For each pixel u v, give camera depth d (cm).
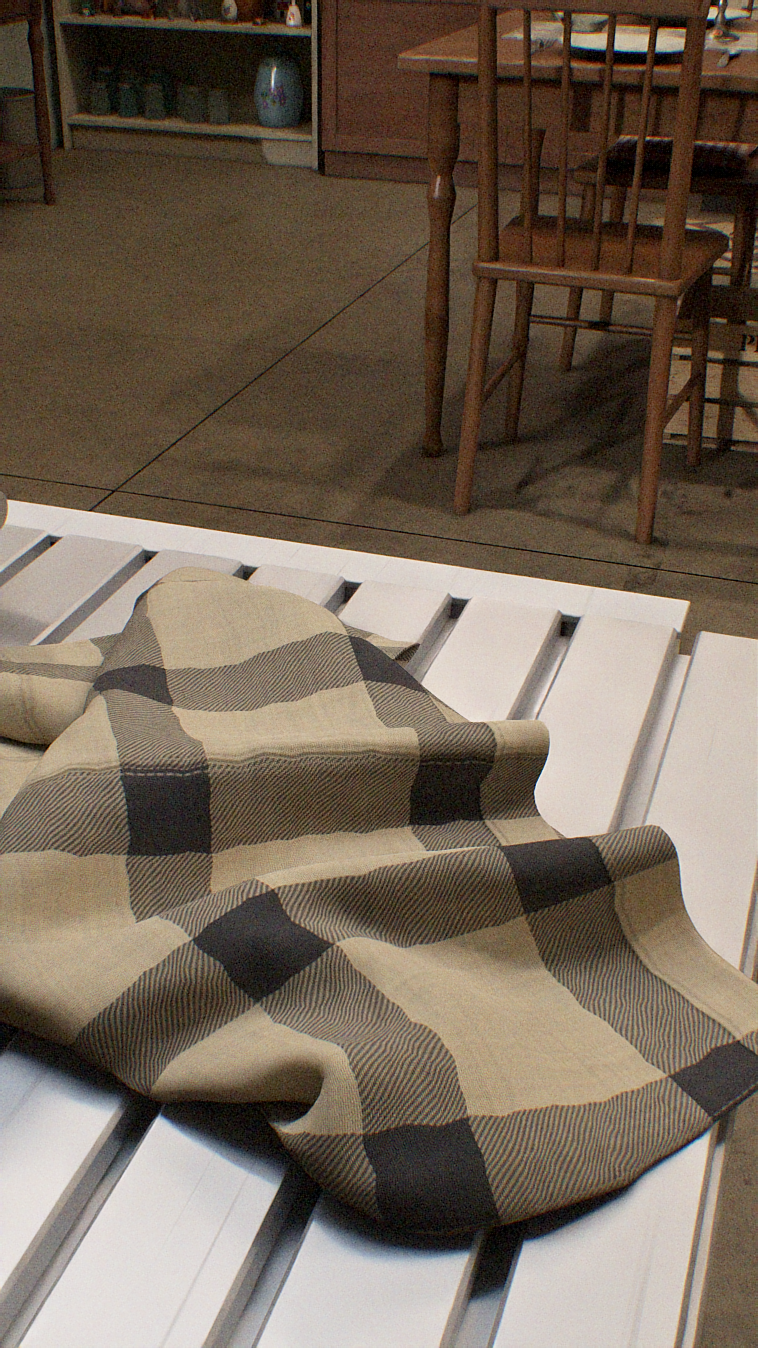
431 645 61.0
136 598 62.0
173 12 576.3
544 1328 31.9
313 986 37.8
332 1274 33.1
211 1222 34.2
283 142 558.3
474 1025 36.4
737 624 238.4
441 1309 32.3
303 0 559.2
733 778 50.8
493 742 46.5
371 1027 36.3
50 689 51.4
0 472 289.7
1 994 38.1
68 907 40.8
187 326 377.1
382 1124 33.6
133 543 67.5
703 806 49.3
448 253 280.8
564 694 55.6
